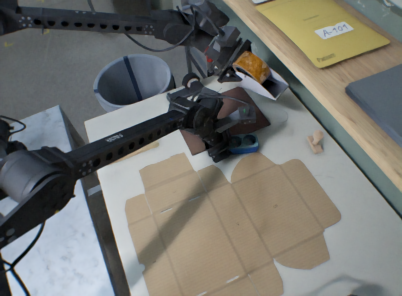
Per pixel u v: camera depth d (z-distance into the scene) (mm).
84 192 896
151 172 888
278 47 601
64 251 787
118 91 1537
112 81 1468
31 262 774
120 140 510
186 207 817
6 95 2253
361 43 572
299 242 743
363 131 469
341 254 721
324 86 531
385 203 787
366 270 695
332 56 556
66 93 2213
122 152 519
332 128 935
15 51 2579
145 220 803
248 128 957
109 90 1476
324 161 874
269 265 716
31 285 740
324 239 742
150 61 1442
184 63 2313
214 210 807
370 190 811
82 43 2564
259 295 681
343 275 693
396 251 714
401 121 456
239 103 1020
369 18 643
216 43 719
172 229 784
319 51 563
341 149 893
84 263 766
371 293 666
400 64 530
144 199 839
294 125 956
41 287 736
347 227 758
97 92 1304
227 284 698
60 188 386
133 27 684
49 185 366
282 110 995
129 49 2464
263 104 1016
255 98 1034
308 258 719
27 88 2280
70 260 772
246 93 1045
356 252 721
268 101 1022
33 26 613
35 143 1007
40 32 2721
